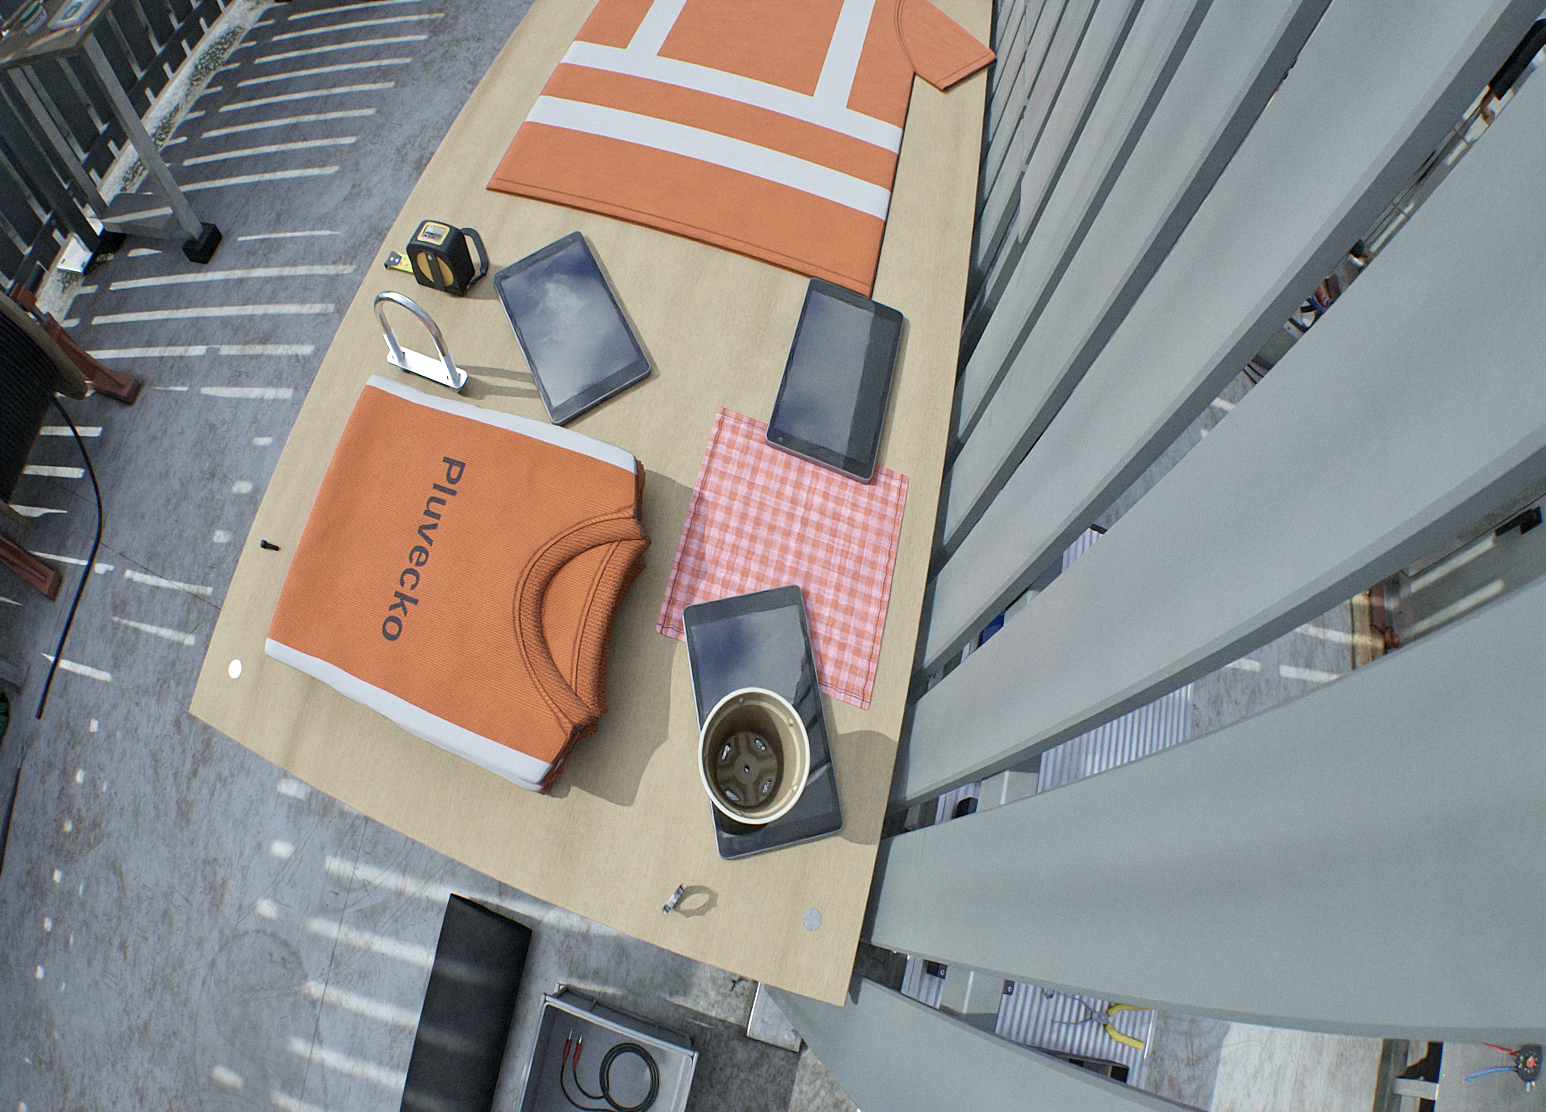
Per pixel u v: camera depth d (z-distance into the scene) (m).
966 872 0.463
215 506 1.515
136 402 1.572
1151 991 0.229
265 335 1.652
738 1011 1.344
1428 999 0.108
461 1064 1.192
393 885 1.342
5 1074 1.047
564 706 0.618
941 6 1.026
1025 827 0.389
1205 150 0.303
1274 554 0.216
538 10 0.944
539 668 0.625
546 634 0.637
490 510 0.655
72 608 1.390
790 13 0.970
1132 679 0.308
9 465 1.188
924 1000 0.907
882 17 0.990
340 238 1.750
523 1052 1.284
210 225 1.677
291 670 0.655
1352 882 0.146
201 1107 1.150
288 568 0.682
